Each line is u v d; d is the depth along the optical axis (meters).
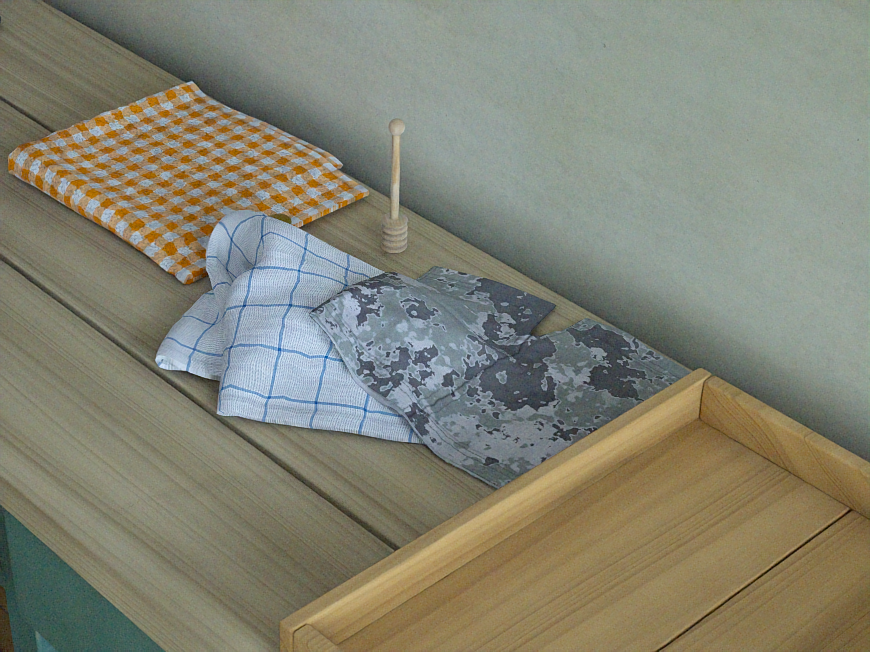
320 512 1.116
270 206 1.398
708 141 1.188
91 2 1.709
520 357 1.253
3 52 1.640
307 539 1.095
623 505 1.116
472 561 1.069
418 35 1.368
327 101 1.487
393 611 1.032
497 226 1.385
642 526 1.100
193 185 1.412
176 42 1.625
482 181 1.377
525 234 1.363
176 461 1.154
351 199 1.420
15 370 1.232
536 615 1.032
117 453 1.160
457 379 1.213
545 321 1.298
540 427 1.189
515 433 1.183
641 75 1.210
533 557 1.074
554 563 1.070
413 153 1.428
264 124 1.511
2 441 1.167
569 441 1.177
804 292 1.175
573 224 1.318
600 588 1.053
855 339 1.158
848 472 1.107
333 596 0.995
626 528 1.098
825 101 1.103
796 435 1.128
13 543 1.184
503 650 1.008
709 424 1.184
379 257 1.364
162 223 1.361
